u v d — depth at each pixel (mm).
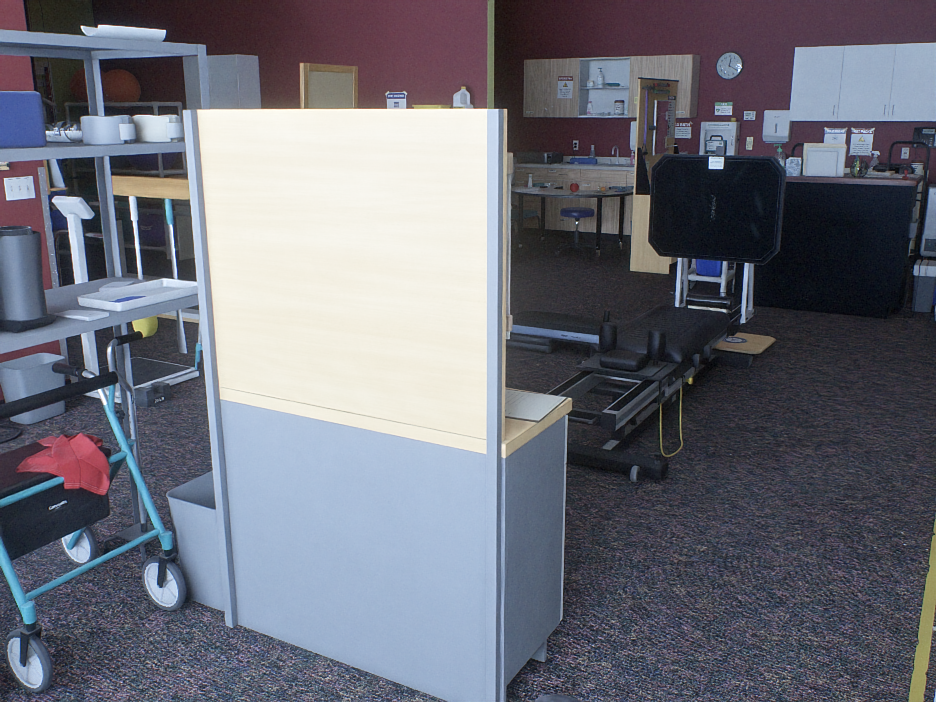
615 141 11258
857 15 9619
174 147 2820
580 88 11023
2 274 2466
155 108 9436
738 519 3600
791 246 7184
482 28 8005
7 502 2523
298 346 2477
